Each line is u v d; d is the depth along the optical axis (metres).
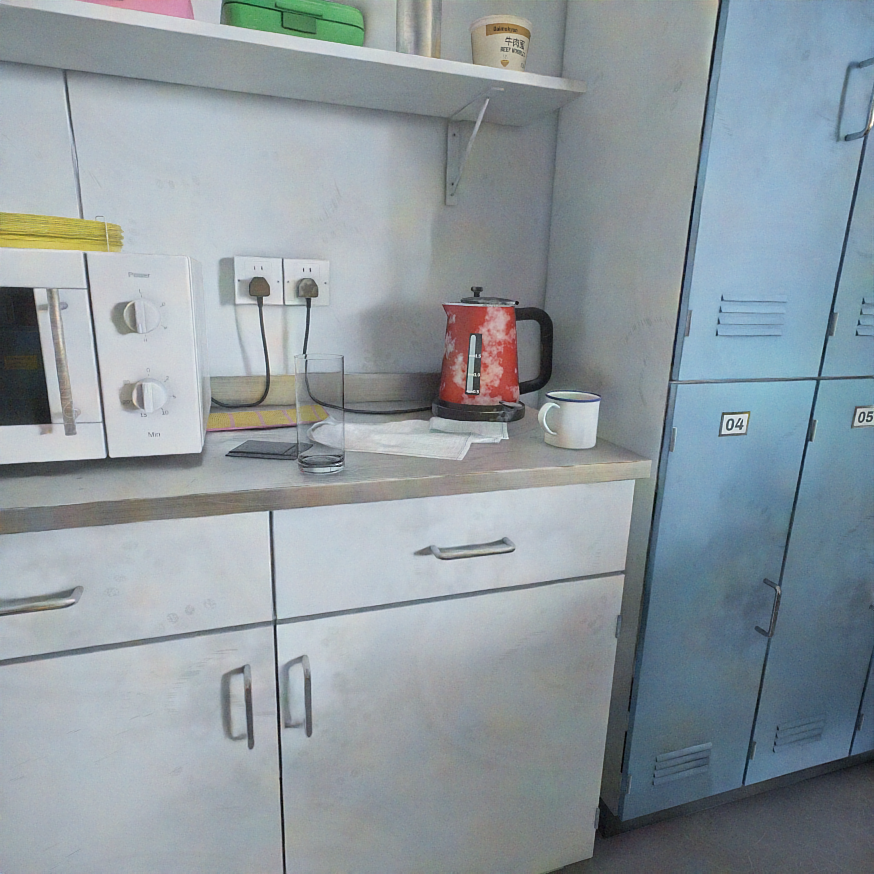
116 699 0.734
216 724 0.784
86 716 0.727
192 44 0.843
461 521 0.826
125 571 0.700
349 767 0.867
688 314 0.914
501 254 1.277
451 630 0.865
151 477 0.739
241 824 0.833
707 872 1.151
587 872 1.142
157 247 1.071
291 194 1.119
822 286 0.988
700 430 0.981
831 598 1.190
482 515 0.834
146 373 0.753
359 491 0.749
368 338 1.231
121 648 0.721
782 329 0.984
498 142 1.217
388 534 0.795
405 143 1.161
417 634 0.848
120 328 0.731
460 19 1.138
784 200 0.922
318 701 0.824
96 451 0.757
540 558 0.884
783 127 0.890
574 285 1.208
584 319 1.180
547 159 1.258
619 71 1.039
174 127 1.036
